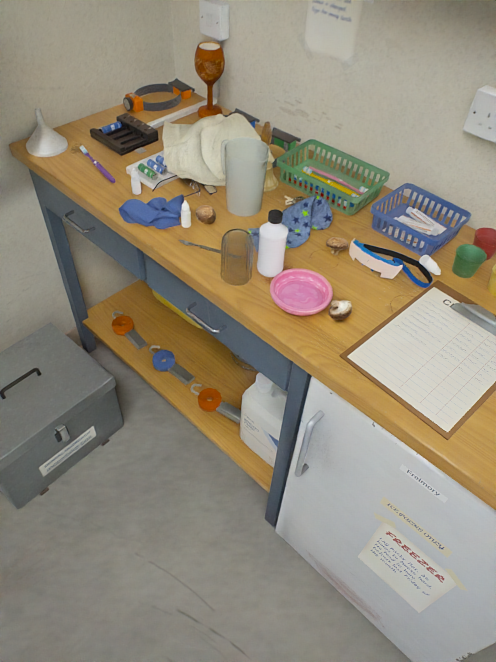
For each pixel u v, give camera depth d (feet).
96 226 4.298
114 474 5.528
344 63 4.068
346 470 3.452
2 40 4.101
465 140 3.722
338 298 3.387
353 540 3.937
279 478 4.463
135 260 4.118
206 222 3.816
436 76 3.630
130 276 6.739
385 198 3.880
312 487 3.951
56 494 5.354
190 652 4.468
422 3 3.451
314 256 3.668
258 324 3.204
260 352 3.503
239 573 4.913
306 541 4.615
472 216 3.990
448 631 3.640
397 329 3.204
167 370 5.737
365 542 3.814
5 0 3.969
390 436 2.919
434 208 3.942
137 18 4.840
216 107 5.045
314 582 4.889
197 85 5.362
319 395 3.197
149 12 4.896
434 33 3.495
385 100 3.989
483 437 2.723
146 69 5.208
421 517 3.120
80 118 4.964
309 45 4.198
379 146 4.235
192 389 5.559
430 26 3.489
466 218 3.720
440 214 3.935
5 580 4.789
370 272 3.577
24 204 5.025
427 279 3.533
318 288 3.394
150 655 4.441
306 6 4.043
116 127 4.680
